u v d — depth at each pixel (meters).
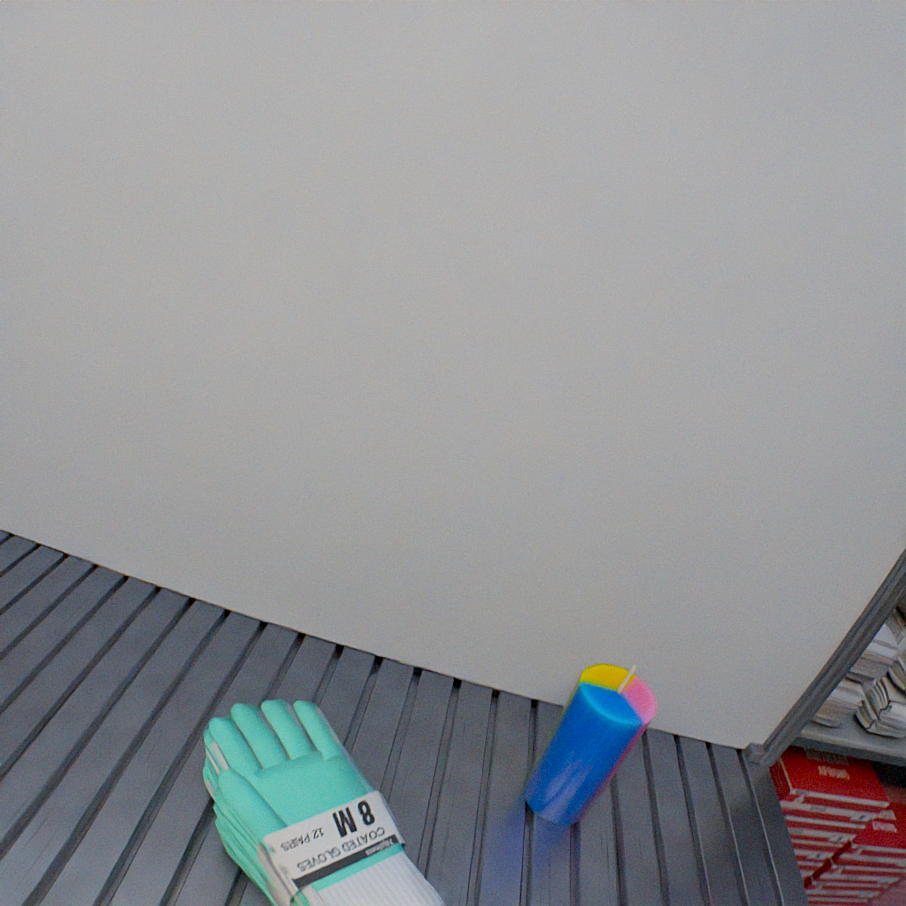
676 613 0.593
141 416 0.506
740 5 0.313
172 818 0.411
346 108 0.363
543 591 0.587
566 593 0.587
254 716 0.433
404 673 0.636
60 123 0.367
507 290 0.438
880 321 0.421
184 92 0.355
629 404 0.482
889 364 0.440
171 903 0.365
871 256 0.394
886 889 1.164
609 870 0.504
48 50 0.344
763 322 0.435
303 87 0.354
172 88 0.354
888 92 0.331
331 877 0.349
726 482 0.513
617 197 0.393
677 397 0.475
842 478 0.501
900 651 0.819
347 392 0.489
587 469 0.516
